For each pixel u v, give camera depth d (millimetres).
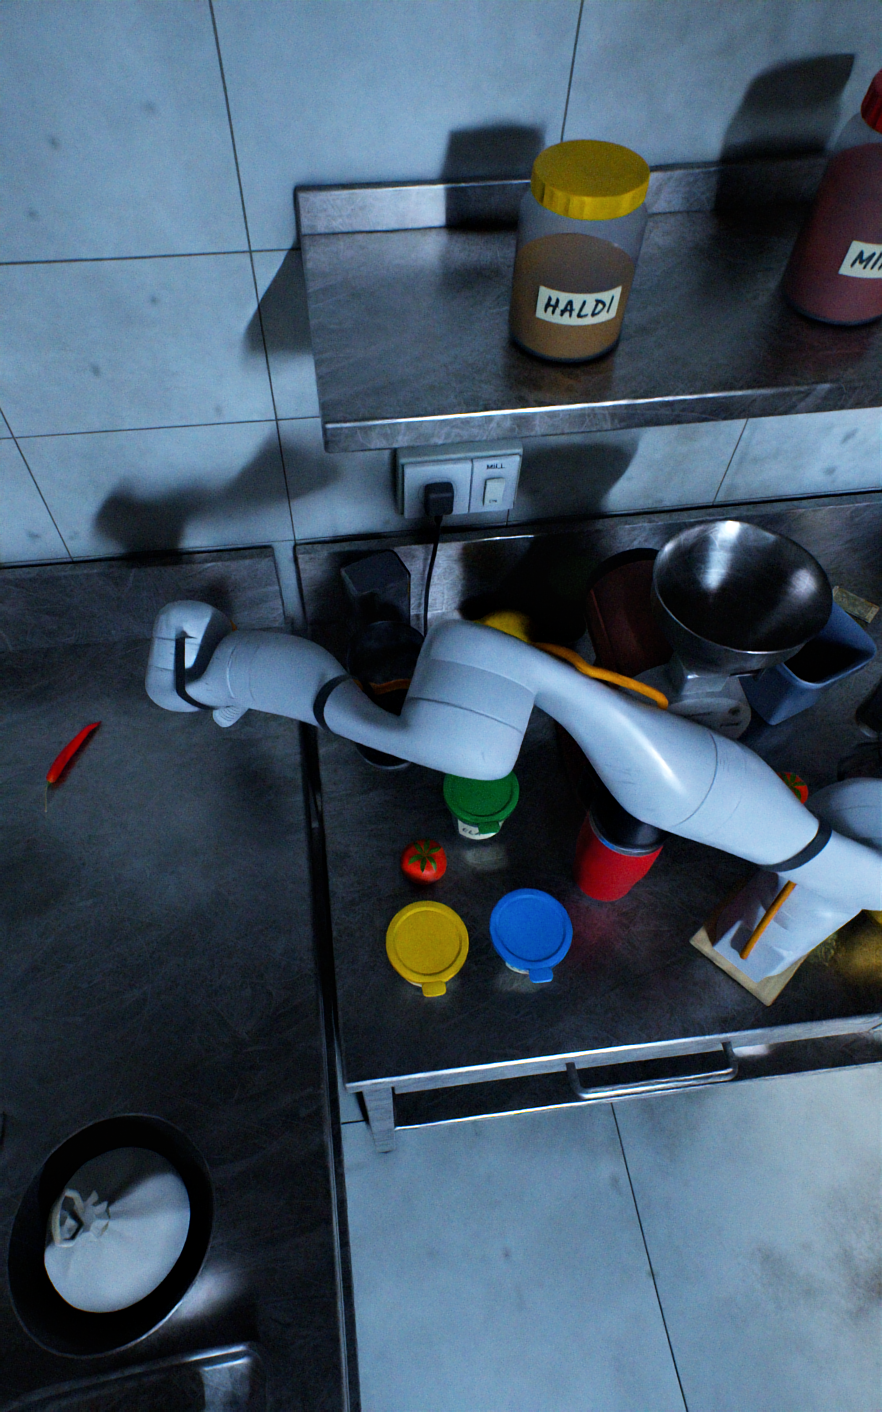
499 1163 1674
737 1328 1546
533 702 629
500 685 594
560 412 713
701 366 737
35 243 828
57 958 1027
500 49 747
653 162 840
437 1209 1631
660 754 652
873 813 761
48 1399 804
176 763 1171
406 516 1121
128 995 1005
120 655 1269
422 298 787
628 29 751
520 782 1162
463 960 966
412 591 1274
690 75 785
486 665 593
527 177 825
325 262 815
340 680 675
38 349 916
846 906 848
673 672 919
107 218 817
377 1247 1598
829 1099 1745
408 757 630
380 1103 1171
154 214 819
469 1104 1453
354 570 1113
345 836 1115
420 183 816
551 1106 1453
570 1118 1718
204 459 1062
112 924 1050
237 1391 814
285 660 700
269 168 798
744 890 965
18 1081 954
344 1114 1716
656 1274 1583
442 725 588
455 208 836
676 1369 1516
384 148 797
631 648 982
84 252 840
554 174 645
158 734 1196
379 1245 1599
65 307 882
